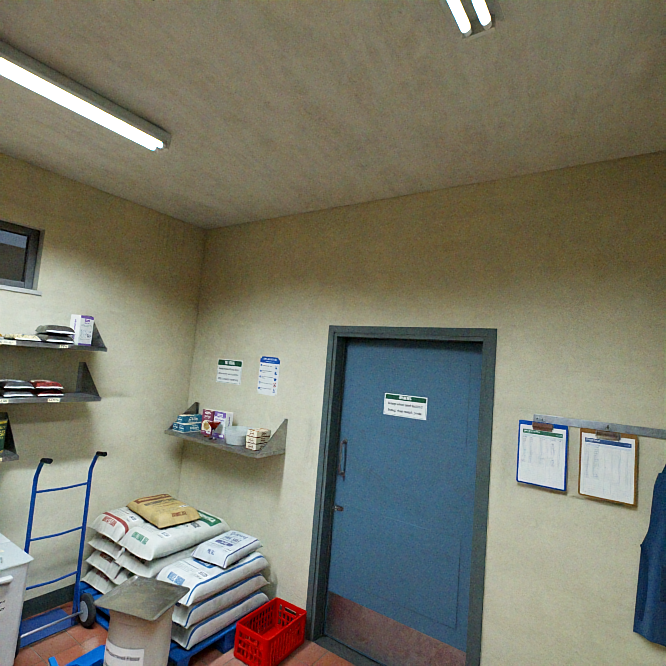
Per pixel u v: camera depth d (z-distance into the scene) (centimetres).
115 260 329.5
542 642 211.7
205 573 264.4
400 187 271.4
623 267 209.5
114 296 329.5
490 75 163.9
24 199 279.4
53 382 273.9
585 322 216.1
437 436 263.2
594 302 214.8
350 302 298.3
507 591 223.0
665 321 197.9
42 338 272.8
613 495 199.0
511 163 229.7
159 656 217.7
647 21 134.1
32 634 269.5
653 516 191.3
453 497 254.1
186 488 375.1
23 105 211.8
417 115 193.4
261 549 319.7
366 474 288.4
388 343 289.6
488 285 245.6
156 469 362.4
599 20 135.2
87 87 192.6
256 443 301.8
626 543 197.2
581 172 224.6
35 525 289.0
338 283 305.9
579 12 132.9
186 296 382.8
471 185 257.8
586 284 217.7
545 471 215.9
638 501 196.4
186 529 297.8
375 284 288.4
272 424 326.8
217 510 350.4
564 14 134.1
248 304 355.9
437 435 263.3
